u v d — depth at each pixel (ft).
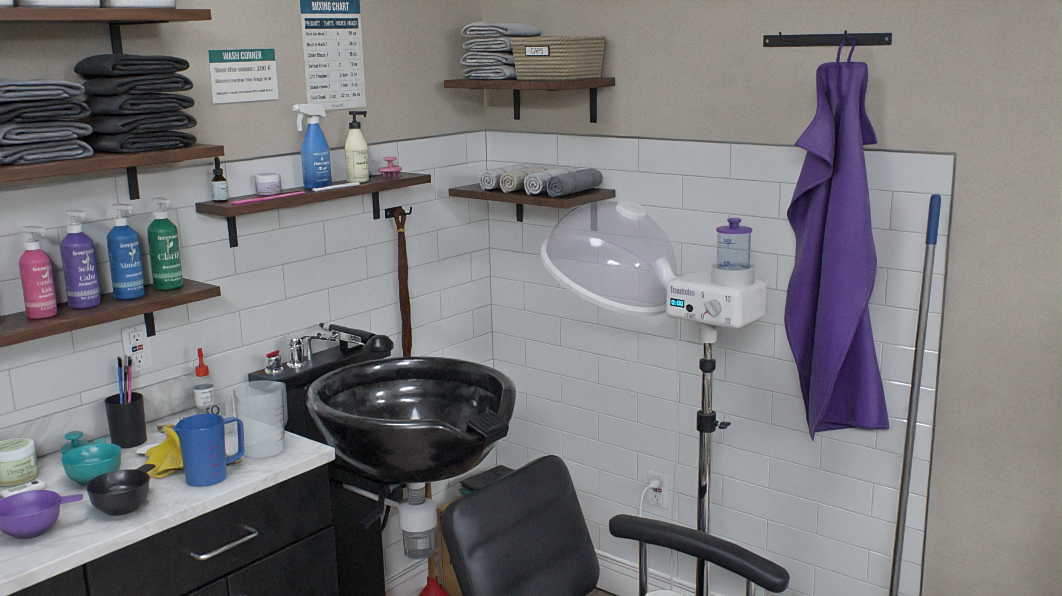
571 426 11.130
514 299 11.283
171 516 6.694
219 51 8.403
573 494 8.613
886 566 9.089
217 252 8.666
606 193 9.998
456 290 11.044
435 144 10.490
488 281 11.432
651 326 10.182
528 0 10.327
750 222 9.251
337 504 9.466
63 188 7.569
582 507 11.271
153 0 7.248
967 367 8.276
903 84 8.141
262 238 9.001
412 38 10.042
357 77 9.563
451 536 7.655
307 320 9.519
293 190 8.999
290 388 8.915
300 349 9.098
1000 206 7.864
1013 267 7.895
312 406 8.301
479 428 8.056
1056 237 7.657
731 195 9.317
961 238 8.099
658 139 9.679
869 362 8.585
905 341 8.560
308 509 7.642
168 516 6.677
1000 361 8.101
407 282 10.305
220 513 7.031
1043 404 7.960
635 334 10.328
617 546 11.061
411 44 10.043
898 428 8.755
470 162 10.939
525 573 7.933
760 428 9.623
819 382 8.682
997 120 7.752
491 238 11.316
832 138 8.140
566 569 8.248
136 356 8.190
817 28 8.492
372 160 9.862
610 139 10.037
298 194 8.728
